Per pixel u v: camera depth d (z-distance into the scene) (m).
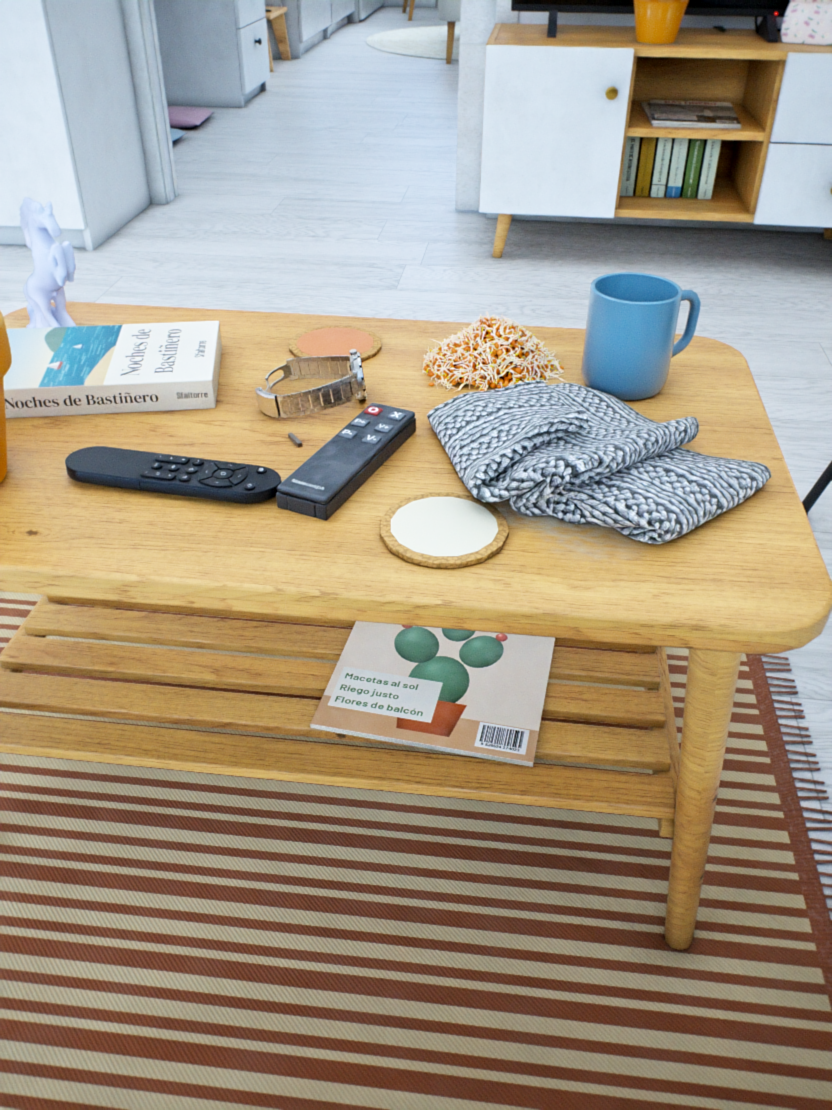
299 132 3.766
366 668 0.963
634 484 0.709
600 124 2.276
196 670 0.966
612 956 0.890
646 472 0.728
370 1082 0.796
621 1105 0.783
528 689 0.940
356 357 0.863
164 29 4.015
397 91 4.498
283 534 0.707
